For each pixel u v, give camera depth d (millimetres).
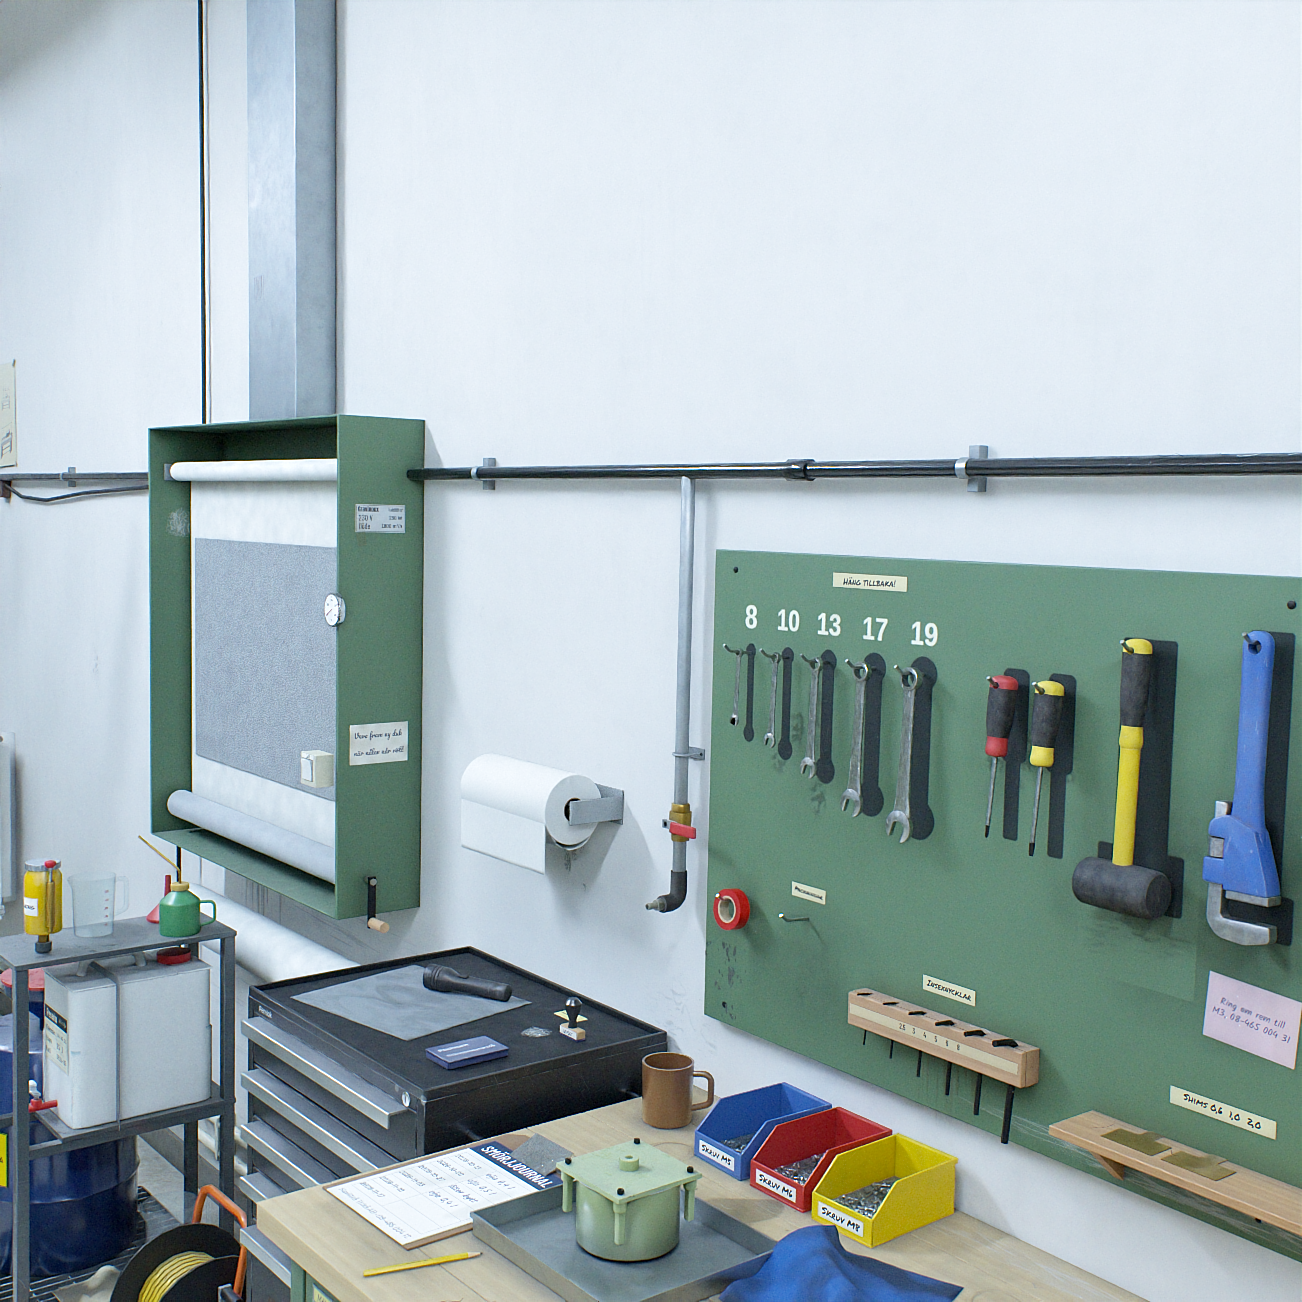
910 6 2113
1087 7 1895
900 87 2131
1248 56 1735
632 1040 2546
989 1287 1907
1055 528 1957
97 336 4608
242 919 3623
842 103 2217
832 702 2240
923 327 2114
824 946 2272
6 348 5290
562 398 2779
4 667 5452
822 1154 2250
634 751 2652
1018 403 1994
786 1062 2383
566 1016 2687
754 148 2363
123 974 3325
